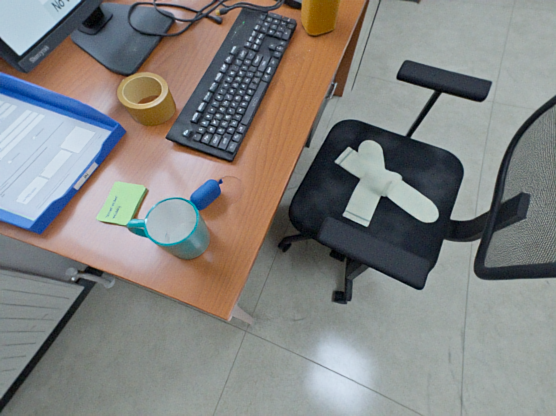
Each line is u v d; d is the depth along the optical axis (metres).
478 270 0.637
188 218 0.506
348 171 0.890
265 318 1.162
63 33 0.583
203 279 0.479
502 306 1.187
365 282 1.222
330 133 0.971
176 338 1.136
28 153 0.574
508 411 1.051
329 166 0.902
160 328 1.152
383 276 1.233
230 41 0.696
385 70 1.754
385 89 1.692
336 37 0.732
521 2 1.951
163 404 1.052
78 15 0.600
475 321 1.163
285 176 0.564
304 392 1.060
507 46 1.802
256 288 1.212
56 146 0.582
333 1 0.673
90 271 1.172
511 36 1.834
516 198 0.721
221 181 0.526
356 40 1.368
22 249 0.902
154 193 0.549
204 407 1.046
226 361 1.101
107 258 0.496
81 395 1.071
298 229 0.859
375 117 1.606
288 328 1.146
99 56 0.681
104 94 0.653
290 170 0.570
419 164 0.898
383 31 1.894
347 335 1.136
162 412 1.043
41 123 0.605
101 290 1.217
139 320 1.166
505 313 1.177
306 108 0.638
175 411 1.043
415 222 0.817
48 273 1.013
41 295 0.907
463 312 1.176
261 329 1.145
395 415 1.037
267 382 1.073
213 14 0.769
